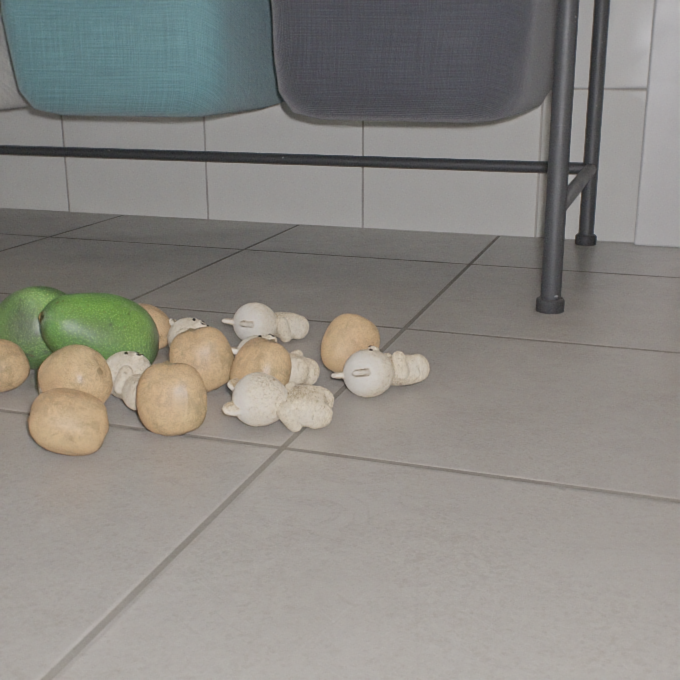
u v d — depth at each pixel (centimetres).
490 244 129.7
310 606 45.4
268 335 75.7
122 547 50.9
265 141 143.4
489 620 44.2
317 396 65.8
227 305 99.3
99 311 73.4
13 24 111.3
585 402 71.5
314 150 141.2
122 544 51.2
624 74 124.6
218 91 109.0
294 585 47.2
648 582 47.3
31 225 146.0
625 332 89.1
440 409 70.2
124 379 69.4
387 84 99.5
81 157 151.3
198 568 48.8
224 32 107.4
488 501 55.9
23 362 73.5
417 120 102.8
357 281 109.4
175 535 52.2
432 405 71.0
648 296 102.0
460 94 97.6
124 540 51.7
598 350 83.8
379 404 71.3
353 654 41.8
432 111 99.8
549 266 94.5
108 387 65.6
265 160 140.7
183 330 78.3
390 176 138.5
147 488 57.8
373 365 70.8
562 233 93.6
